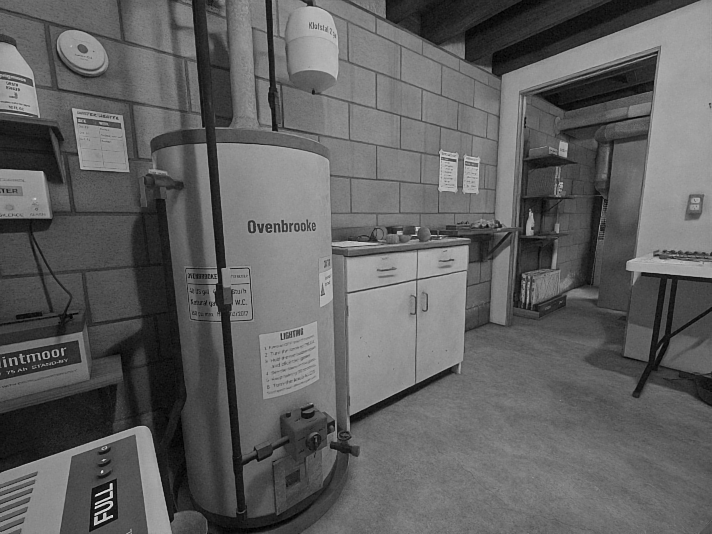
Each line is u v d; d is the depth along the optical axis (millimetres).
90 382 1002
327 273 1061
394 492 1138
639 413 1566
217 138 802
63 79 1044
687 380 1869
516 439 1399
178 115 1256
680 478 1174
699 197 1792
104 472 489
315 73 1152
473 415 1575
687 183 1859
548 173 2917
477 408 1632
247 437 934
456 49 2329
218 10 1300
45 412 1110
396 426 1501
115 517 419
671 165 1904
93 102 1097
